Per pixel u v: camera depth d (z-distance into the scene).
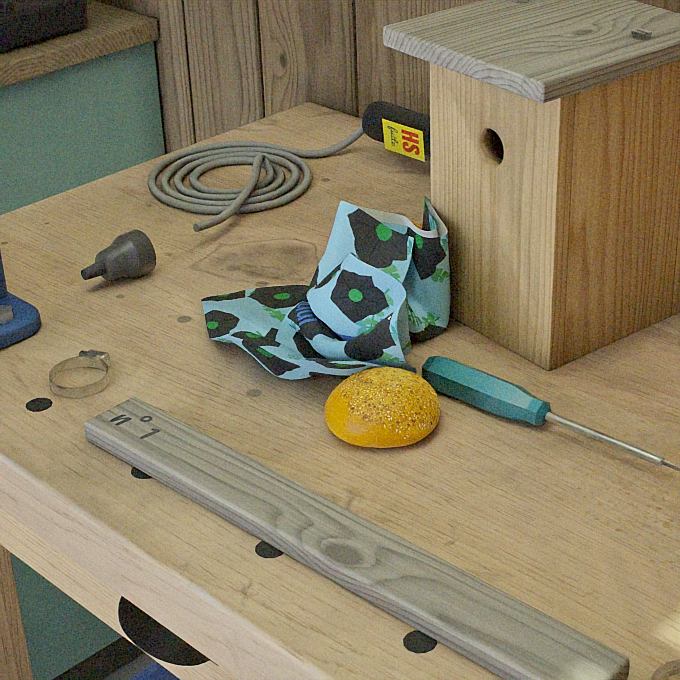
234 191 1.306
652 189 1.015
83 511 0.897
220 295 1.135
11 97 1.571
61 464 0.942
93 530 0.892
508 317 1.040
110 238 1.242
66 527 0.919
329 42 1.477
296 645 0.782
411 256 1.079
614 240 1.011
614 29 0.975
